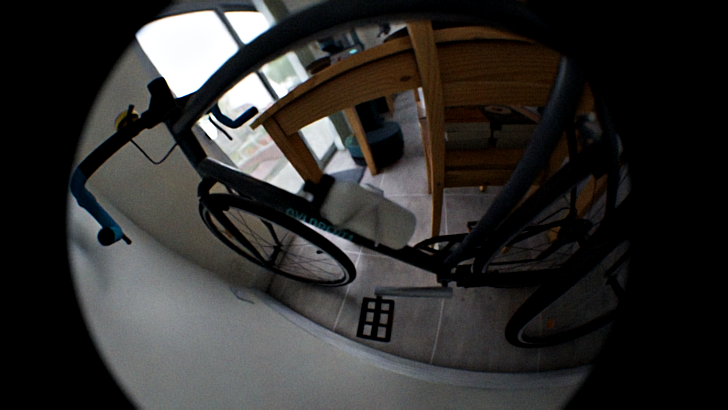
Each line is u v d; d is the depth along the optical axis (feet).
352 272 1.511
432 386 0.761
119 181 0.652
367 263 2.454
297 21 0.169
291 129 1.174
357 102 0.881
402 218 0.706
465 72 0.504
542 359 0.550
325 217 0.809
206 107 0.364
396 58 0.577
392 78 0.689
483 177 0.995
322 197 0.639
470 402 0.452
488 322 1.205
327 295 2.368
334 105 0.932
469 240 0.744
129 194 0.815
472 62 0.438
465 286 1.053
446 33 0.336
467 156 1.023
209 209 0.782
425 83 0.560
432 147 0.929
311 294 2.491
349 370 0.912
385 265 2.304
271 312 1.818
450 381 0.798
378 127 3.896
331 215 0.677
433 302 1.682
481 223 0.633
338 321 2.023
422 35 0.345
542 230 0.708
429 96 0.619
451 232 2.139
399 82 0.698
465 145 1.050
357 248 2.717
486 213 0.593
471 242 0.732
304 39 0.220
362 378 0.816
